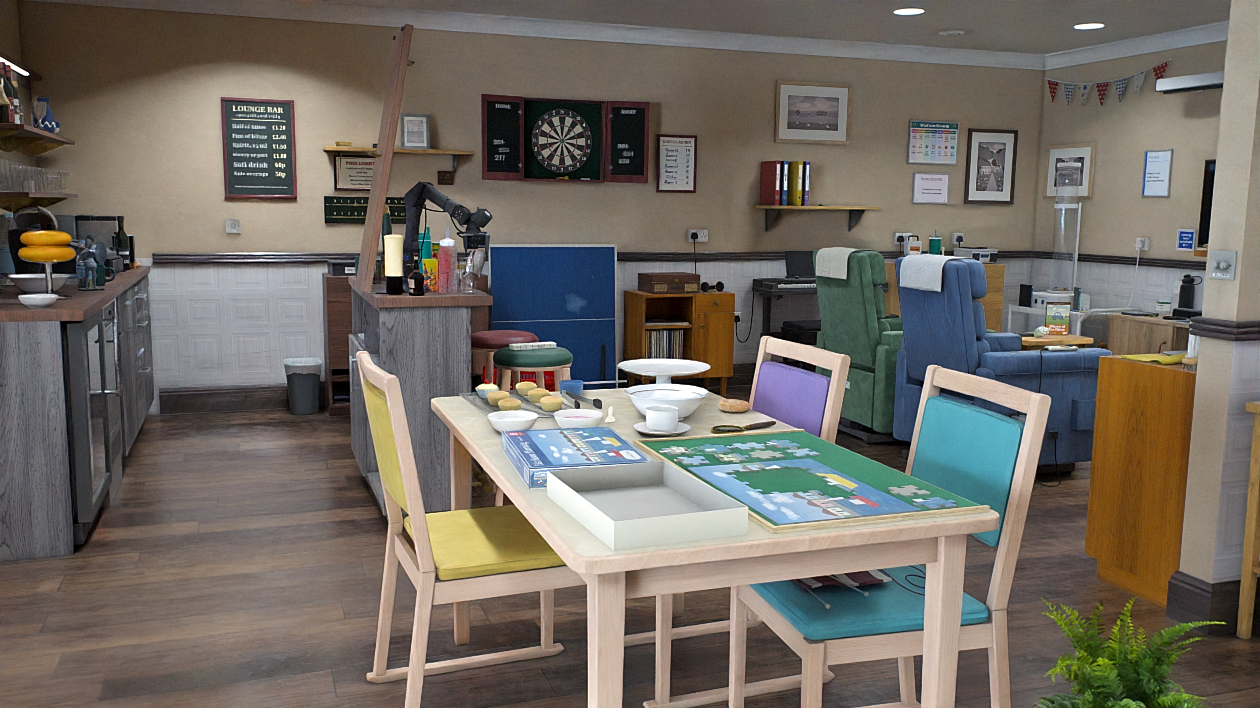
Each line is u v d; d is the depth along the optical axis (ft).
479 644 10.290
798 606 7.358
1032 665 9.995
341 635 10.467
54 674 9.560
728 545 5.848
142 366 18.953
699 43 23.856
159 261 20.689
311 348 21.943
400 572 12.259
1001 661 7.520
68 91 19.843
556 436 7.850
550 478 6.689
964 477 7.945
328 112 21.430
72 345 12.501
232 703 9.039
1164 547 11.442
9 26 18.628
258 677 9.533
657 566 5.713
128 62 20.110
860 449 18.789
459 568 8.151
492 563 8.245
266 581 11.924
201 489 15.667
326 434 19.446
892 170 26.028
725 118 24.355
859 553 6.408
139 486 15.794
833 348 20.134
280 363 21.776
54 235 13.369
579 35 22.910
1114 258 25.088
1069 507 15.312
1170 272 23.645
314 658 9.937
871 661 10.025
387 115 13.734
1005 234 27.415
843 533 6.092
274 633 10.500
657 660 8.936
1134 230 24.560
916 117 26.052
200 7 20.357
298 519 14.249
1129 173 24.645
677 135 23.947
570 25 22.680
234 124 20.842
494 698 9.176
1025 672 9.842
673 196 24.184
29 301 12.387
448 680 9.511
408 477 7.906
